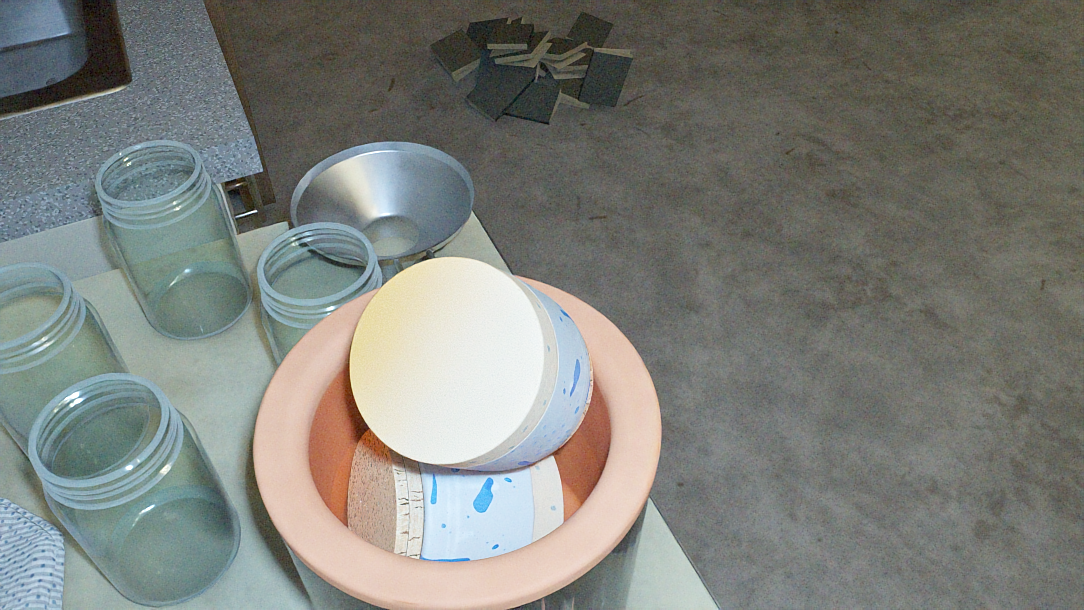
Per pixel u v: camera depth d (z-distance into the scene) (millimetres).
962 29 2690
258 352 618
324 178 672
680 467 1580
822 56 2561
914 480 1562
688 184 2138
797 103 2388
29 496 535
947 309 1856
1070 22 2740
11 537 506
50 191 714
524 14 2713
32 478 544
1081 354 1770
